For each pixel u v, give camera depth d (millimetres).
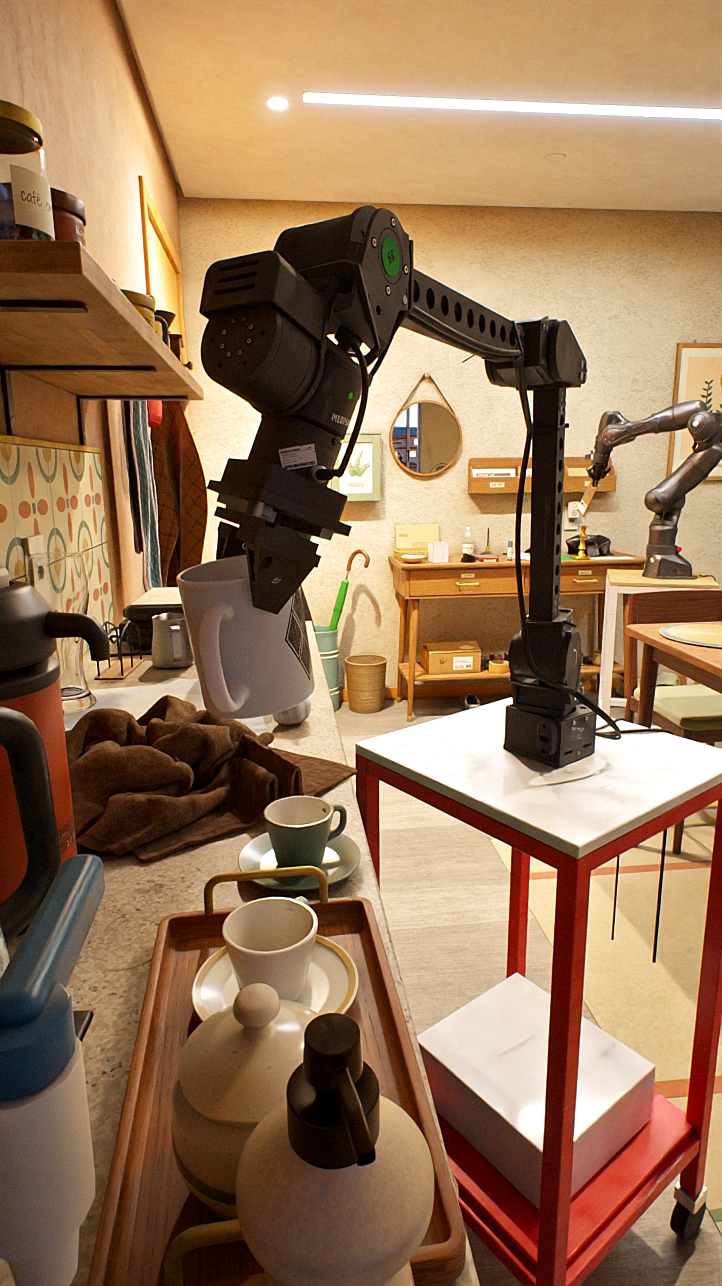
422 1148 254
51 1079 143
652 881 2222
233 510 460
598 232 3629
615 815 858
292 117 2622
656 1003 1717
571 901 807
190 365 1515
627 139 2829
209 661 438
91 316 757
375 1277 221
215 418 3617
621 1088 1102
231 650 472
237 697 472
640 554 4016
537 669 942
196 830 728
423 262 3569
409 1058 425
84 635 574
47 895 179
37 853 509
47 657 573
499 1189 1055
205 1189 330
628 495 3936
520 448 3817
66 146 1502
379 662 3909
